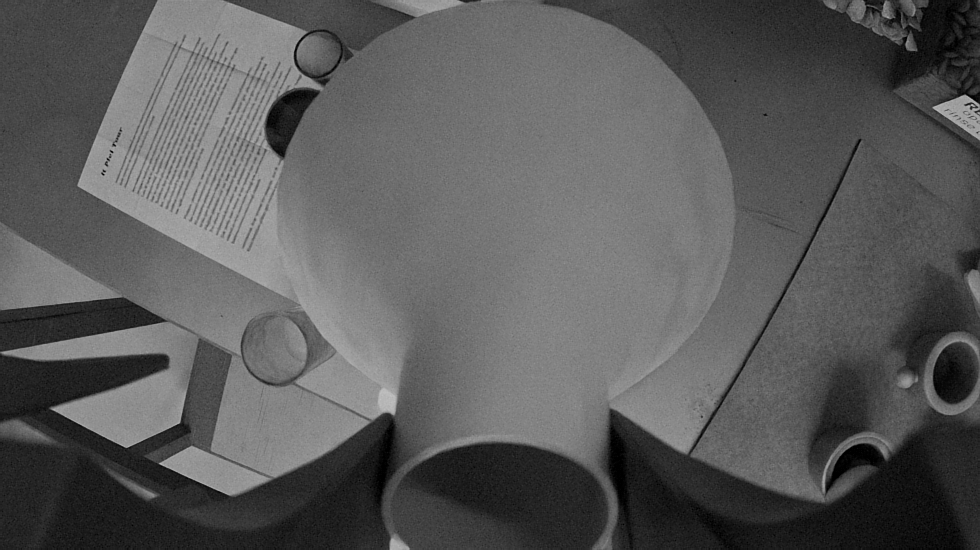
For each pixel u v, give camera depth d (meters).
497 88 0.166
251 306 0.463
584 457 0.115
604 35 0.176
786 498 0.080
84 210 0.473
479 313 0.141
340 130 0.180
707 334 0.438
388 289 0.161
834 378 0.427
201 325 0.467
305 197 0.190
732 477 0.093
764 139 0.431
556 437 0.114
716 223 0.193
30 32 0.476
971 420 0.417
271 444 1.139
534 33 0.172
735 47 0.431
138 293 0.471
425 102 0.168
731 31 0.430
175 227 0.466
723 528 0.073
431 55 0.173
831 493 0.380
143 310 0.964
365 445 0.120
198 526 0.055
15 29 0.477
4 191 0.481
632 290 0.162
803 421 0.430
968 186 0.417
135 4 0.466
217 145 0.462
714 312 0.437
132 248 0.470
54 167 0.475
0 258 1.453
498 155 0.159
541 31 0.173
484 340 0.133
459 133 0.163
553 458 0.159
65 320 0.769
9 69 0.478
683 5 0.433
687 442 0.440
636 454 0.112
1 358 0.090
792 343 0.429
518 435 0.113
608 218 0.160
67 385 0.104
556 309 0.146
